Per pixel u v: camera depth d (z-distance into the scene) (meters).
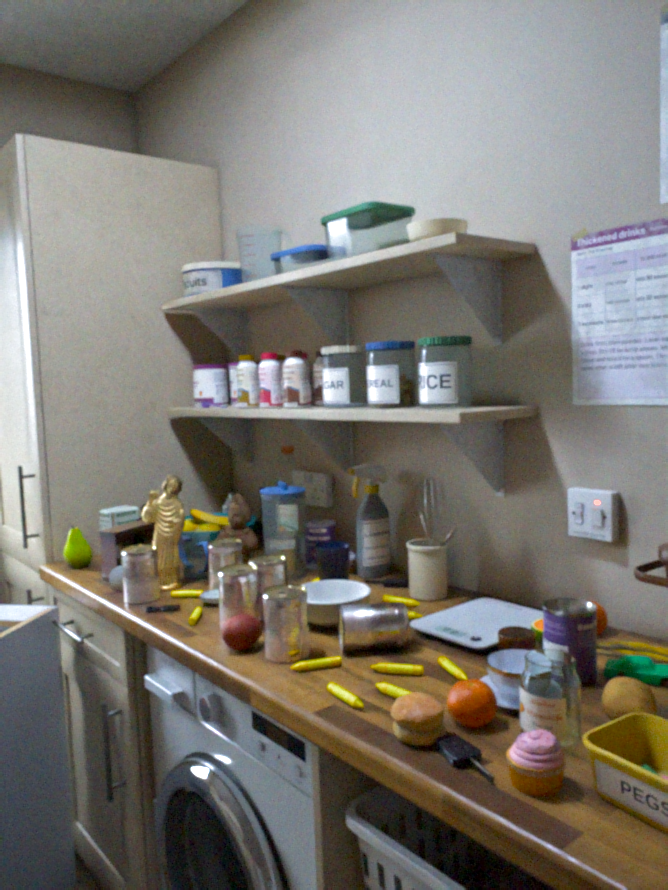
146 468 2.073
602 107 1.217
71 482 1.940
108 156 1.966
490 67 1.386
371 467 1.644
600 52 1.212
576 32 1.242
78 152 1.915
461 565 1.546
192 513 2.004
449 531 1.565
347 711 0.988
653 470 1.198
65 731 1.818
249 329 2.117
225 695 1.277
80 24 2.085
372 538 1.641
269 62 1.936
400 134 1.584
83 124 2.474
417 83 1.533
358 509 1.652
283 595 1.168
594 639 1.044
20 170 1.828
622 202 1.203
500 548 1.460
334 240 1.786
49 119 2.404
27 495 2.013
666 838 0.696
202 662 1.212
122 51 2.260
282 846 1.176
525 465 1.396
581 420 1.294
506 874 1.088
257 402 1.828
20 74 2.342
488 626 1.251
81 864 2.072
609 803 0.756
